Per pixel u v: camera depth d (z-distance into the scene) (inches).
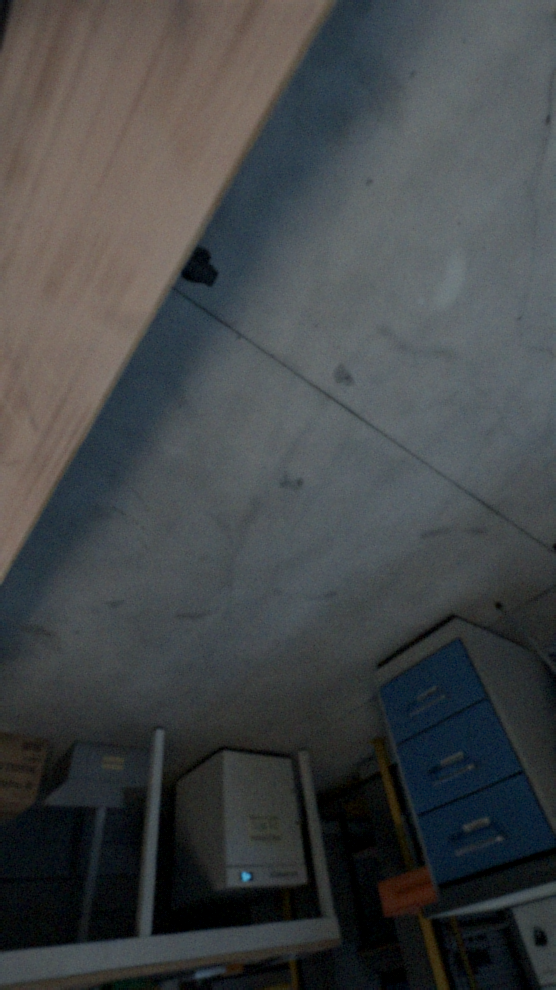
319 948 72.93
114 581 52.21
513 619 64.89
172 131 3.36
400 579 60.05
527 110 28.25
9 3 2.80
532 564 62.13
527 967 54.27
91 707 71.33
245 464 43.61
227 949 63.89
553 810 48.04
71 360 4.38
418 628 69.38
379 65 25.88
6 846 78.14
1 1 2.77
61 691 66.80
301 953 72.45
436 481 48.82
